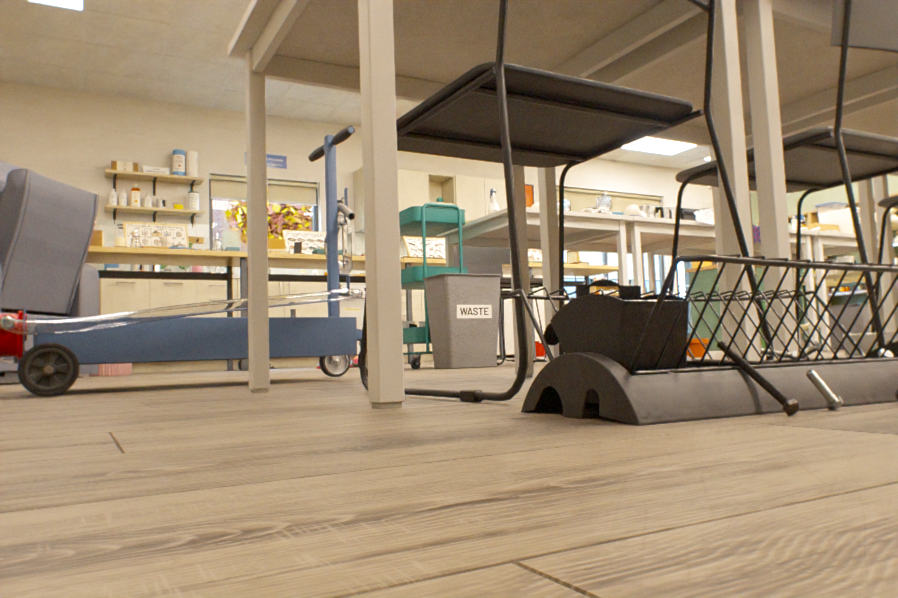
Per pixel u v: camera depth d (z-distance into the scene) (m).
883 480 0.307
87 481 0.383
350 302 7.313
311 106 7.499
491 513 0.271
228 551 0.230
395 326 0.861
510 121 1.151
